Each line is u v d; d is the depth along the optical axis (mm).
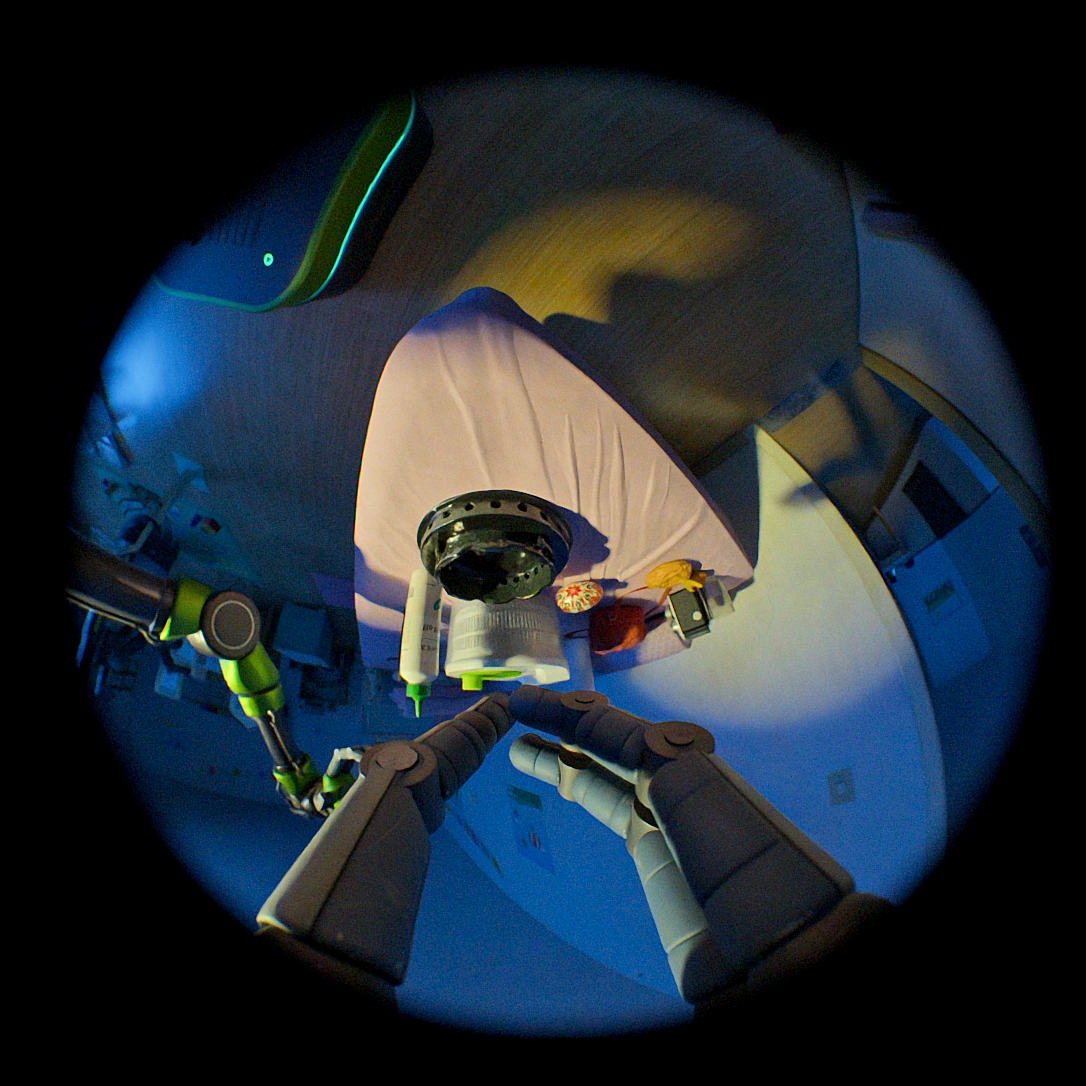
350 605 1607
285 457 549
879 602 336
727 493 814
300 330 281
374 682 1103
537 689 78
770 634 584
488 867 1095
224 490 506
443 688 1176
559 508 263
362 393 497
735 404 689
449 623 540
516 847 998
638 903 390
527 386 150
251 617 186
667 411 719
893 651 273
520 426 177
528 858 890
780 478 654
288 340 283
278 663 1370
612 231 269
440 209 181
